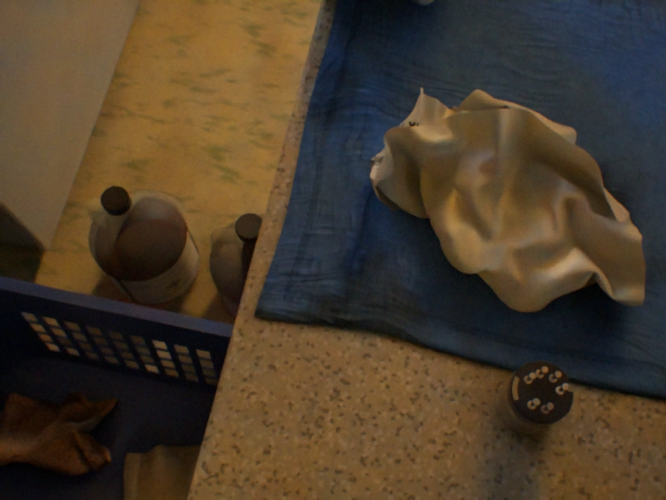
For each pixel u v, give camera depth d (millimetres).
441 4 500
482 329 426
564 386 371
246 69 1551
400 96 476
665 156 466
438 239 444
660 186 459
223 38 1575
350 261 438
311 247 440
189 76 1542
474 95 453
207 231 1430
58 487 1267
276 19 1593
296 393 414
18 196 1216
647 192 458
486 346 423
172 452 1268
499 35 493
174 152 1484
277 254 438
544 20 498
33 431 1269
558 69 485
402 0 500
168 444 1294
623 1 503
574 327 428
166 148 1487
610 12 501
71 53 1297
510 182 431
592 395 417
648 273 440
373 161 449
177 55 1558
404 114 472
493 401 415
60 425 1242
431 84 479
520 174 433
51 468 1222
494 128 411
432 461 403
